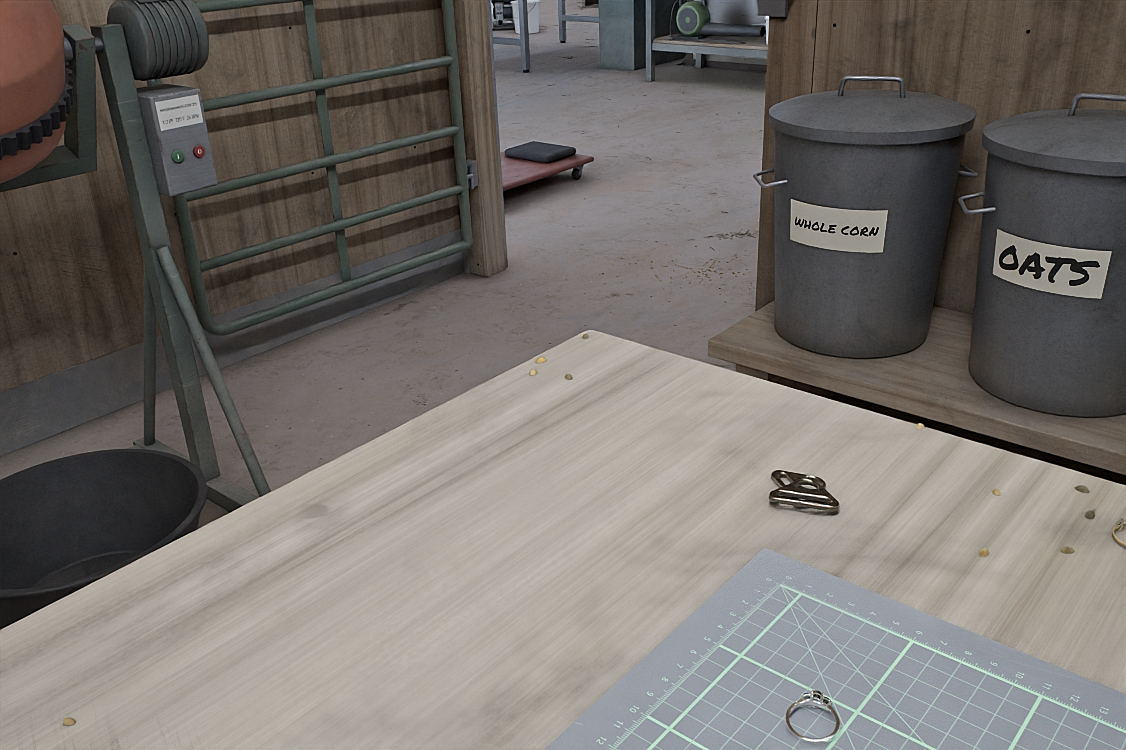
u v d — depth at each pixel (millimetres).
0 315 2245
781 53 2321
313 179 2789
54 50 1502
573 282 3207
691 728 370
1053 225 1667
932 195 1903
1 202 2186
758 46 5926
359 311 3035
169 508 1896
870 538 479
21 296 2269
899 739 362
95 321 2416
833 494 515
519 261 3412
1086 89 1935
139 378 2540
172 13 1761
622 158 4661
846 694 383
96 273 2388
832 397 2420
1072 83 1947
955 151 1896
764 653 405
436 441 582
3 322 2254
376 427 2378
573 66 7183
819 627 418
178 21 1764
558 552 479
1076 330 1719
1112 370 1741
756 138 4915
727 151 4700
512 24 9252
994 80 2038
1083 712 370
